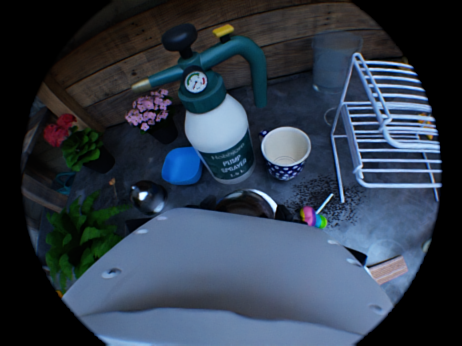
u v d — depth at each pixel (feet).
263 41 1.615
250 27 1.499
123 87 1.831
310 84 1.794
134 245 0.189
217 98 0.869
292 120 1.615
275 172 1.197
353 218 1.115
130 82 1.798
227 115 0.956
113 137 2.130
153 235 0.217
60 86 1.640
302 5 1.355
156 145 1.865
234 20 1.440
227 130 0.978
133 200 1.337
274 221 0.345
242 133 1.050
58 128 1.334
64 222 1.031
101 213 1.121
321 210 1.190
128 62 1.619
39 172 2.677
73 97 1.804
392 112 1.417
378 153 1.279
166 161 1.538
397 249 0.958
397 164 1.202
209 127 0.956
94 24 1.334
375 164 1.245
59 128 1.325
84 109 1.959
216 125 0.952
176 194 1.515
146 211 1.418
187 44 0.667
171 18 1.359
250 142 1.212
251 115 1.761
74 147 1.482
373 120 1.424
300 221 0.459
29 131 1.655
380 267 0.917
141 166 1.770
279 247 0.211
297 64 1.838
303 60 1.803
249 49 0.795
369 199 1.144
